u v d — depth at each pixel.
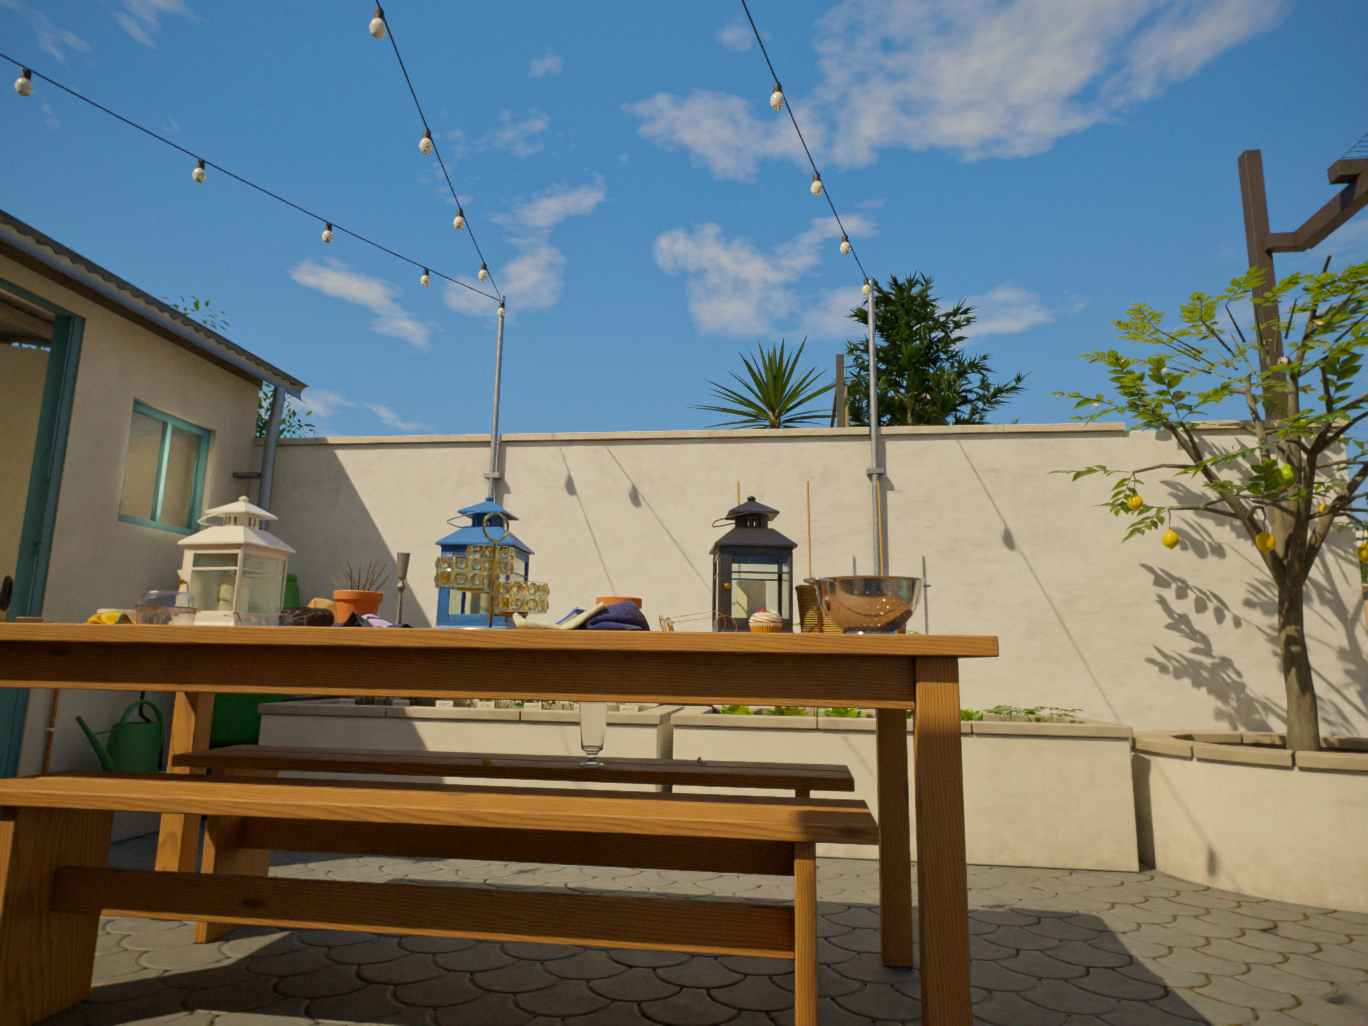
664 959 2.044
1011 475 4.029
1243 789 2.777
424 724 3.434
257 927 2.230
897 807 2.080
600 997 1.805
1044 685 3.845
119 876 1.650
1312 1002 1.849
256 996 1.779
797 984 1.362
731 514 1.979
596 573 4.209
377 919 1.570
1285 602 3.176
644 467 4.274
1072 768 3.090
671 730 3.666
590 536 4.247
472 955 2.048
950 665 1.436
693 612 4.112
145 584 3.812
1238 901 2.648
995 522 4.000
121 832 3.207
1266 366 4.298
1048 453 4.025
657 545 4.194
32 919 1.620
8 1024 1.569
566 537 4.263
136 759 3.415
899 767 2.095
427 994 1.806
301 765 2.121
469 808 1.465
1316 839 2.633
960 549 4.000
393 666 1.585
